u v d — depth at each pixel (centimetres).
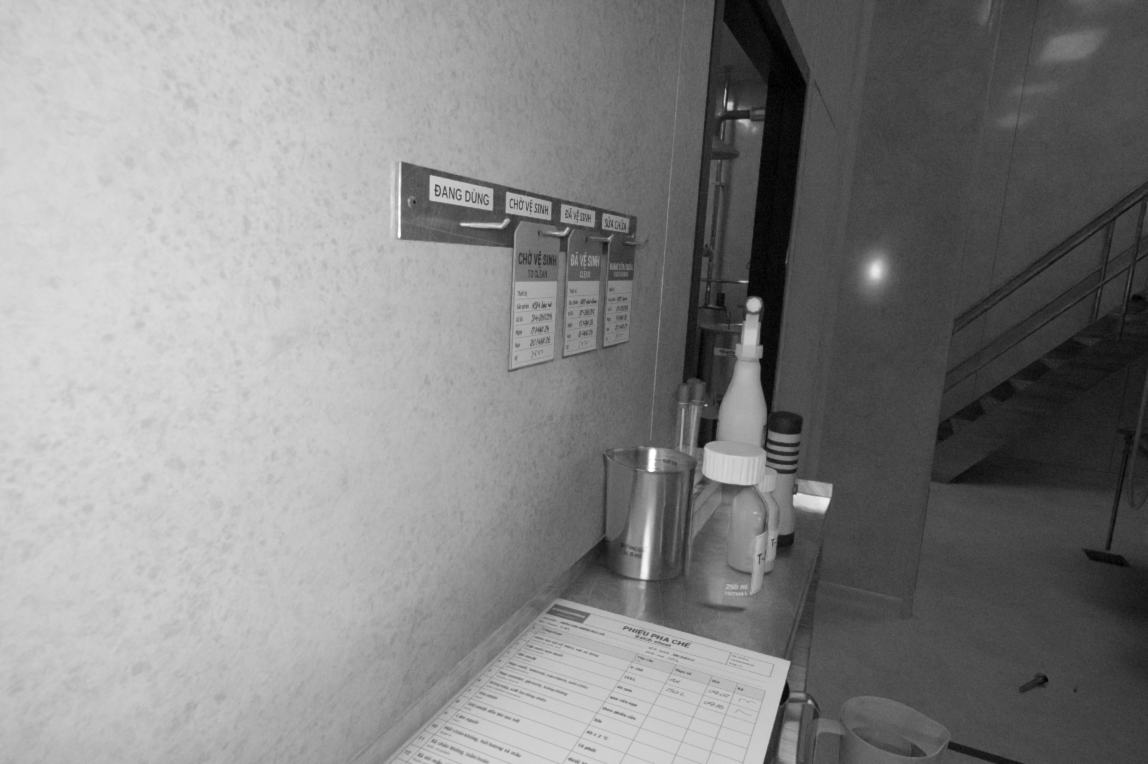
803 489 96.5
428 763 41.8
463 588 57.6
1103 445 583.5
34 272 26.4
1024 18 567.8
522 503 65.5
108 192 28.4
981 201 595.6
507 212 55.8
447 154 48.5
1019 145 579.8
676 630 58.4
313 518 41.0
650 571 66.9
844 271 324.3
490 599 62.0
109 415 29.5
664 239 95.0
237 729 37.8
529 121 58.2
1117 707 276.1
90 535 29.4
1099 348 509.1
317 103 37.6
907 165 308.3
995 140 586.0
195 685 35.0
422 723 45.0
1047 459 600.8
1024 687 282.2
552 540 72.9
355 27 39.4
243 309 34.8
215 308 33.4
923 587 370.4
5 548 26.6
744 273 531.3
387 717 50.1
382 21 41.3
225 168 33.0
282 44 35.1
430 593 53.2
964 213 302.6
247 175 34.2
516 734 44.7
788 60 170.5
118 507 30.3
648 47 80.8
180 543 33.3
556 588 62.3
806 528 83.5
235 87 33.0
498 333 57.7
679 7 88.9
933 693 276.8
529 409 64.5
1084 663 306.3
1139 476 576.5
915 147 306.2
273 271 36.2
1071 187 569.4
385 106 42.3
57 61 26.3
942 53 297.7
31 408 26.8
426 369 49.2
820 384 334.3
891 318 318.9
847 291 324.9
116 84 28.2
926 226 308.4
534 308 59.8
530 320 59.4
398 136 43.7
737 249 531.1
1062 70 562.2
